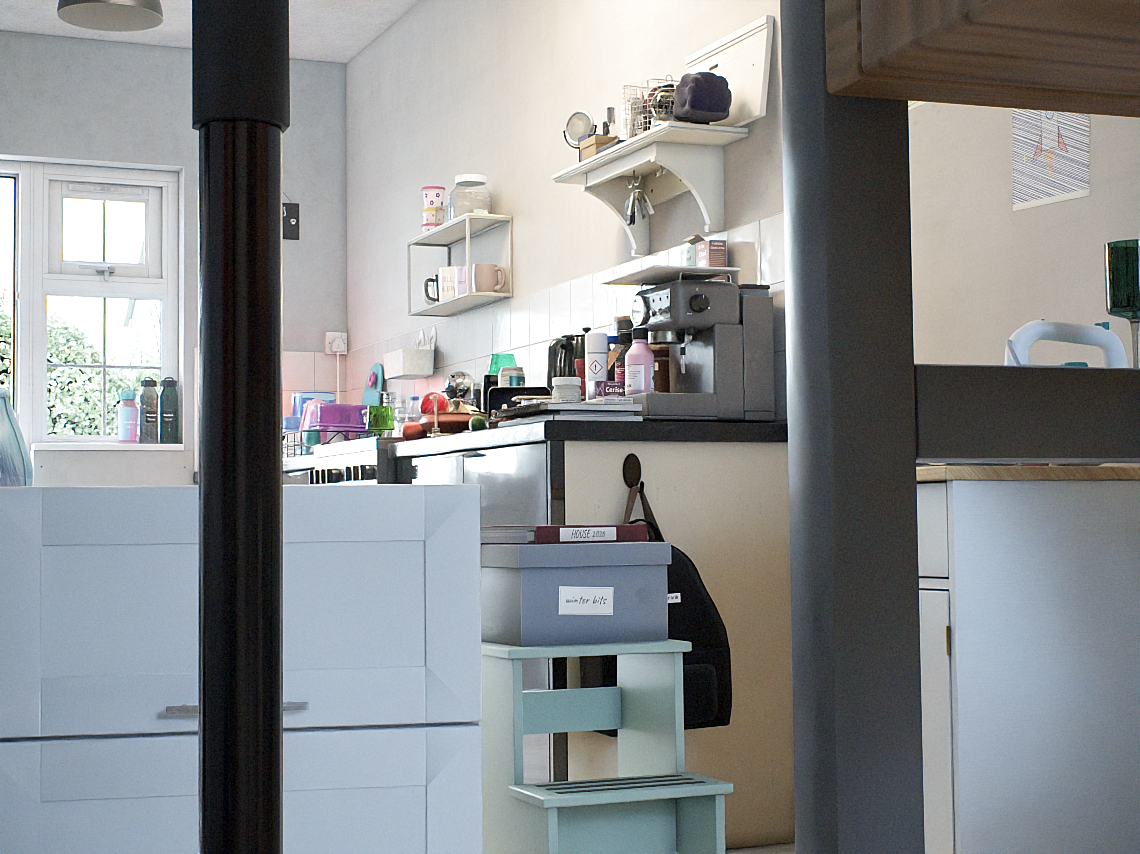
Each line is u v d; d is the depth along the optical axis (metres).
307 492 2.783
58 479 6.643
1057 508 2.806
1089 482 2.834
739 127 4.180
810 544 0.414
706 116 4.070
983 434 0.419
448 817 2.801
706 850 3.120
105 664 2.709
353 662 2.789
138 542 2.723
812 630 0.413
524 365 5.373
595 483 3.713
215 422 0.535
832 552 0.405
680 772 3.233
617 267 4.773
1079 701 2.802
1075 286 3.075
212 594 0.533
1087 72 0.390
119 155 6.810
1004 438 0.420
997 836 2.726
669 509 3.779
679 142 4.198
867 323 0.410
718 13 4.283
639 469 3.748
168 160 6.884
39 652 2.683
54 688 2.685
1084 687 2.808
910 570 0.410
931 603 2.771
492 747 3.203
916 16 0.367
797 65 0.423
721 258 4.172
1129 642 2.848
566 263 5.109
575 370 4.276
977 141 3.336
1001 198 3.267
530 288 5.357
